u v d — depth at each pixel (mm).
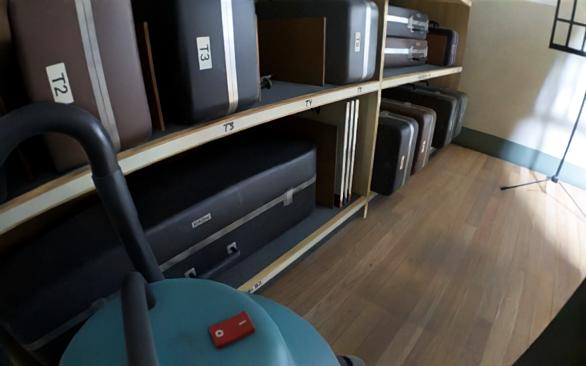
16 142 227
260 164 784
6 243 646
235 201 706
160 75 456
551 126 1397
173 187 689
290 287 874
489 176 1488
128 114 363
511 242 1020
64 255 480
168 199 644
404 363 658
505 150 1654
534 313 740
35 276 430
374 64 793
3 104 263
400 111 1131
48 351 441
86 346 222
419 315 775
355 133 930
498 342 677
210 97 456
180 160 822
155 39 418
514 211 1200
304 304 821
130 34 317
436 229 1098
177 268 641
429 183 1405
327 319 779
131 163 397
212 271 681
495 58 1451
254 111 543
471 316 757
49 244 505
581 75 1157
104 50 302
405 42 1134
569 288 802
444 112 1401
